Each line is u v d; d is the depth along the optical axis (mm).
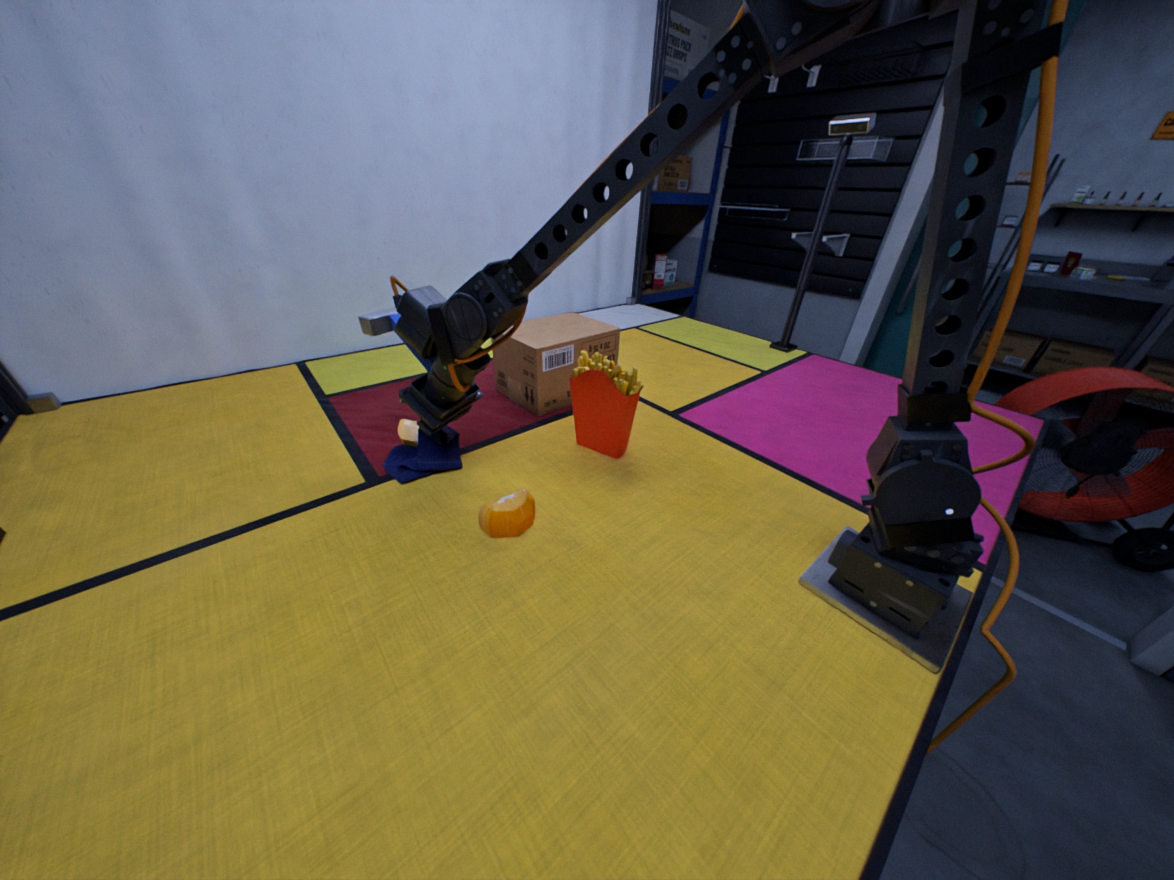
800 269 1760
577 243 398
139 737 317
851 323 1680
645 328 1332
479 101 993
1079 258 2822
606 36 1120
